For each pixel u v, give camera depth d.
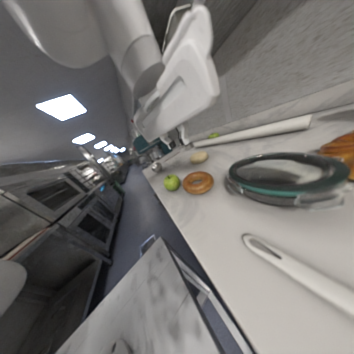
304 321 0.070
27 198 0.752
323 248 0.092
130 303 0.204
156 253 0.269
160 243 0.289
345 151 0.131
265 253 0.102
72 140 2.805
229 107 0.505
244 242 0.120
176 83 0.113
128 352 0.150
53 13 0.076
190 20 0.082
